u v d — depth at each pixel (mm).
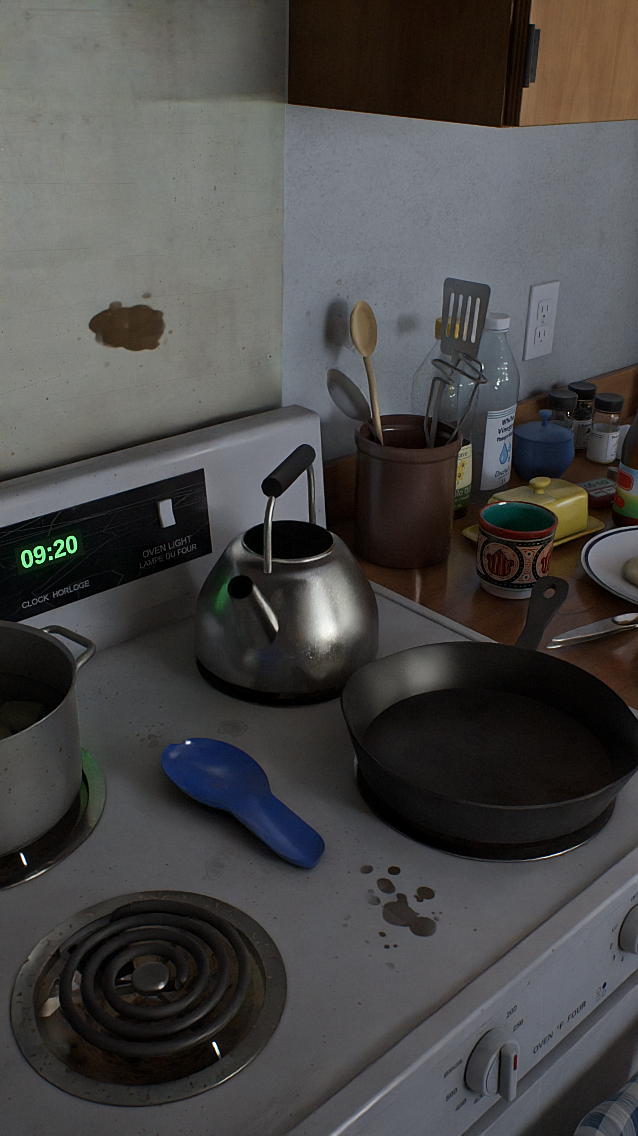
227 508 1257
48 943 812
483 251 1549
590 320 1798
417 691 1091
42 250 1079
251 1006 782
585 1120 900
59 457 1175
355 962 806
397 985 788
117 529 1158
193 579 1247
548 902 867
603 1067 997
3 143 1015
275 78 1201
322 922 841
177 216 1174
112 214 1119
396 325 1476
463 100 1055
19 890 861
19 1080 709
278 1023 756
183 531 1219
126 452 1184
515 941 829
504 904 864
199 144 1162
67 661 944
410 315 1489
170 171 1149
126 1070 757
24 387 1117
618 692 1150
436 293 1511
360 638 1107
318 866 896
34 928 826
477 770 984
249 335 1301
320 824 942
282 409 1328
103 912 842
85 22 1030
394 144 1360
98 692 1112
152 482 1177
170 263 1188
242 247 1249
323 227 1326
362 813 957
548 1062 908
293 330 1350
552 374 1775
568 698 1068
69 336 1133
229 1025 780
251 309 1289
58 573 1120
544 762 998
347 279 1384
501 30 1004
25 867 883
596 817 960
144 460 1169
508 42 1003
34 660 989
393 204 1395
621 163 1707
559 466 1635
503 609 1304
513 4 989
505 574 1304
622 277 1820
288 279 1316
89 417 1184
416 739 1023
